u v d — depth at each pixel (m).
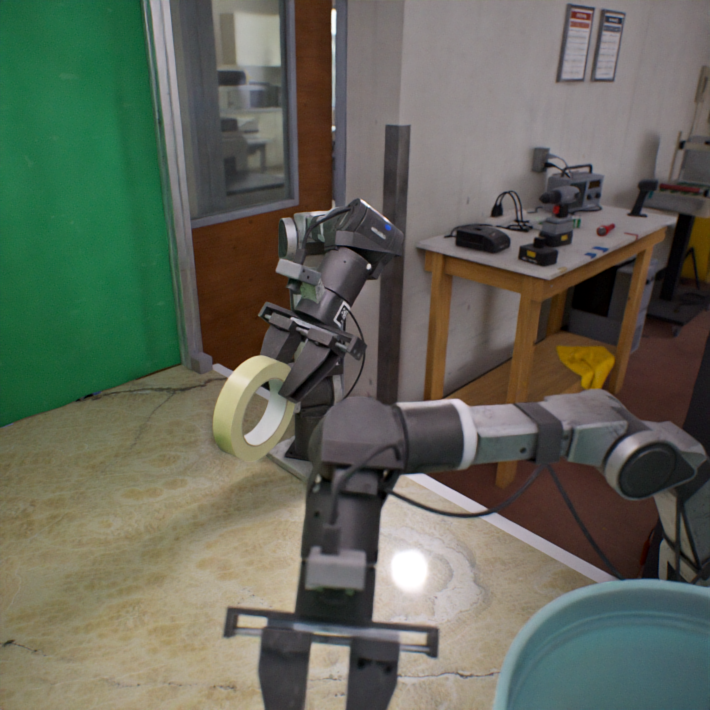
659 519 1.699
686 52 3.828
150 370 1.467
